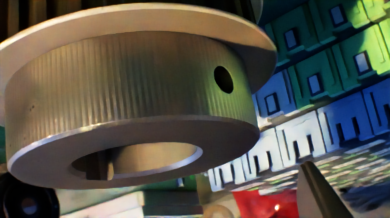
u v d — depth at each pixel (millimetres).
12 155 118
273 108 217
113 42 112
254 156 239
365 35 188
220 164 167
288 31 207
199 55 119
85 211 639
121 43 112
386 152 246
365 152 242
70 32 109
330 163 254
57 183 154
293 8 207
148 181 175
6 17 122
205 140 132
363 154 253
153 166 162
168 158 161
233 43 130
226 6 128
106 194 568
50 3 112
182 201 620
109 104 107
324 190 86
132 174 162
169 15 110
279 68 222
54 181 150
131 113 106
